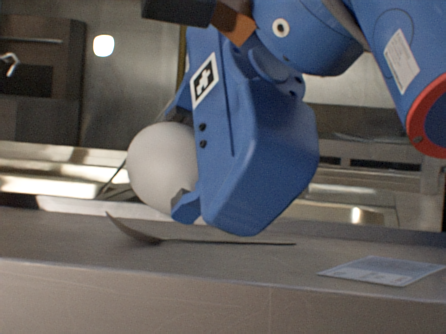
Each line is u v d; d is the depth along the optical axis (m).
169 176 0.794
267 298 0.841
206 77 0.795
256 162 0.695
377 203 1.476
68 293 0.862
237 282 0.844
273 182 0.705
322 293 0.836
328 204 1.448
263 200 0.713
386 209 1.428
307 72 0.730
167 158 0.797
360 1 0.647
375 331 0.832
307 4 0.692
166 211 0.814
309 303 0.837
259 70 0.751
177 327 0.852
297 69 0.727
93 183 1.487
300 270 0.916
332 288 0.844
